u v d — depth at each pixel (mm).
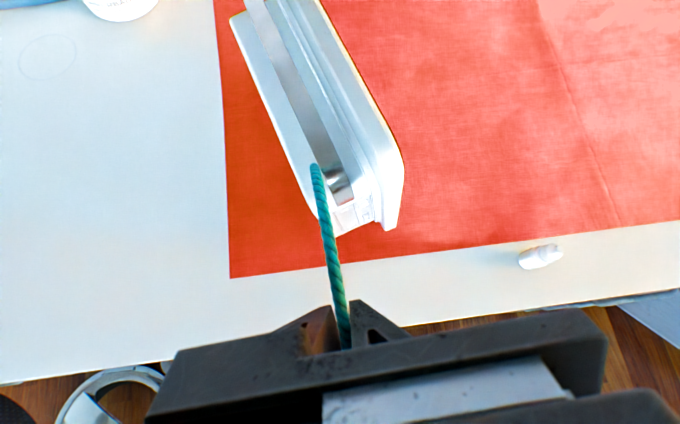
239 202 346
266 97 246
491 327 67
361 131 190
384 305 315
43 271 326
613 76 390
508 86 387
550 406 52
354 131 217
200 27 415
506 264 327
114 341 307
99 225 340
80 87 389
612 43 404
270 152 363
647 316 950
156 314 314
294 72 215
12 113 379
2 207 346
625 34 409
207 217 342
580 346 61
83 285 322
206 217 342
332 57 202
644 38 407
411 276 323
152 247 333
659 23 414
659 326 949
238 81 390
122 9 402
